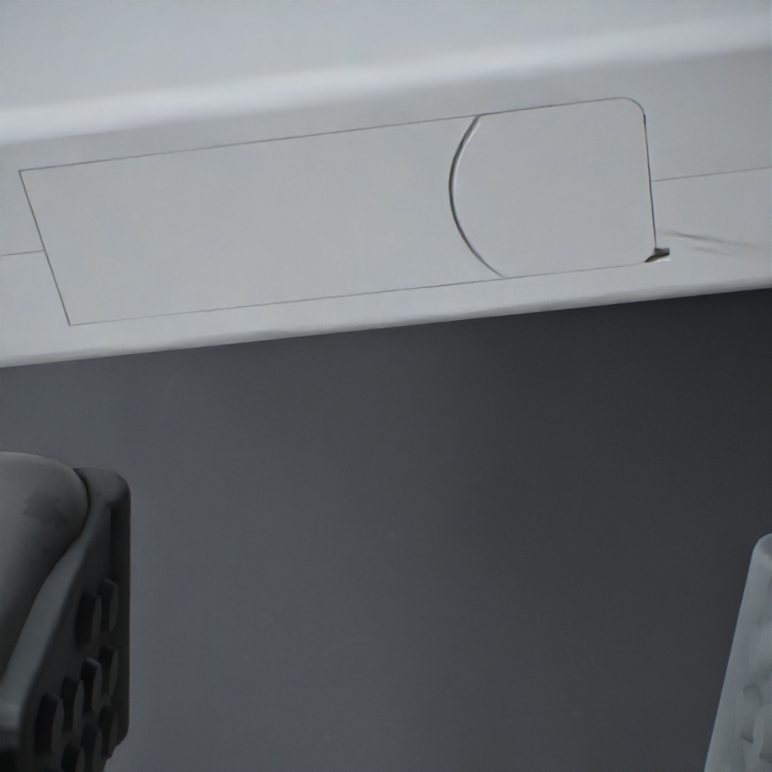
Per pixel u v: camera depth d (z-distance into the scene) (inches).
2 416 9.43
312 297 6.65
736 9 5.99
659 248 6.42
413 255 6.50
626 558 9.75
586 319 8.81
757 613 3.80
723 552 9.67
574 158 6.22
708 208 6.31
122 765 11.05
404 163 6.28
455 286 6.57
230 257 6.56
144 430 9.42
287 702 10.61
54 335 6.83
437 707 10.55
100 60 6.53
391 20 6.38
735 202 6.28
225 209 6.44
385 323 6.71
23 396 9.34
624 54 5.98
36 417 9.42
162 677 10.55
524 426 9.24
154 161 6.34
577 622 10.06
